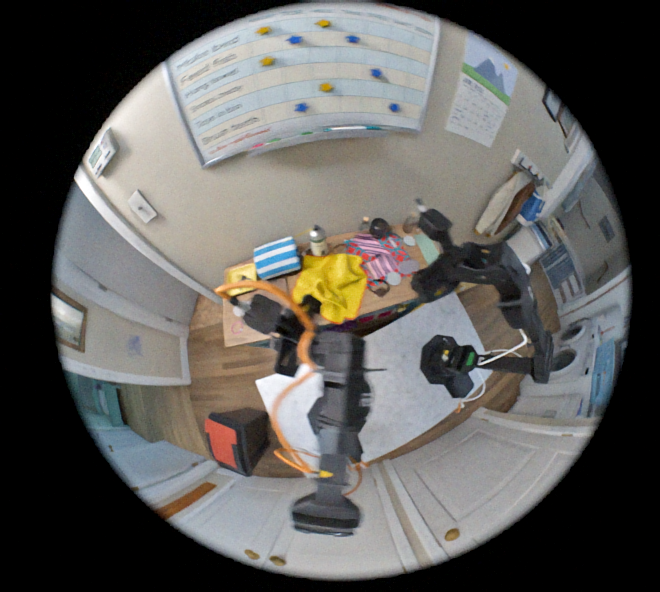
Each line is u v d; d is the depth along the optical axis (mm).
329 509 82
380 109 230
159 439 580
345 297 535
